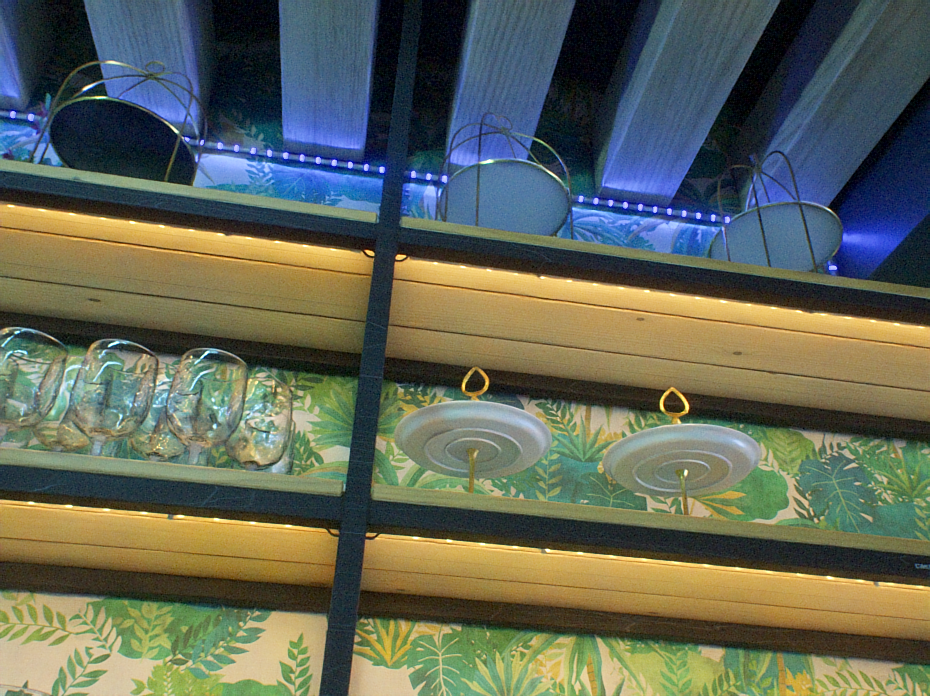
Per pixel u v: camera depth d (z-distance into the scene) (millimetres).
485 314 1137
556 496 1200
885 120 1362
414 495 811
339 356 1222
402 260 1002
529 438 1019
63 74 1482
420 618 1055
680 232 1526
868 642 1120
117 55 1310
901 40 1237
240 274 1083
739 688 1096
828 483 1288
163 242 1034
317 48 1282
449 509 809
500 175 1192
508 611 1062
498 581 1001
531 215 1260
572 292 1088
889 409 1312
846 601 1010
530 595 1041
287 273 1077
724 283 1027
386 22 1615
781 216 1242
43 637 993
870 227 1448
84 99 1101
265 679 1007
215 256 1055
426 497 811
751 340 1166
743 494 1253
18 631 992
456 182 1207
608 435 1269
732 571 941
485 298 1106
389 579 1008
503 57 1283
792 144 1412
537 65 1293
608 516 833
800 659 1131
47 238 1036
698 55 1267
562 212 1252
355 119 1397
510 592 1034
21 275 1103
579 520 828
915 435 1328
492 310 1129
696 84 1312
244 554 950
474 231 1006
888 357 1190
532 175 1190
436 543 901
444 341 1197
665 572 948
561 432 1258
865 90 1313
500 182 1204
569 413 1278
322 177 1454
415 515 800
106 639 1002
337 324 1171
